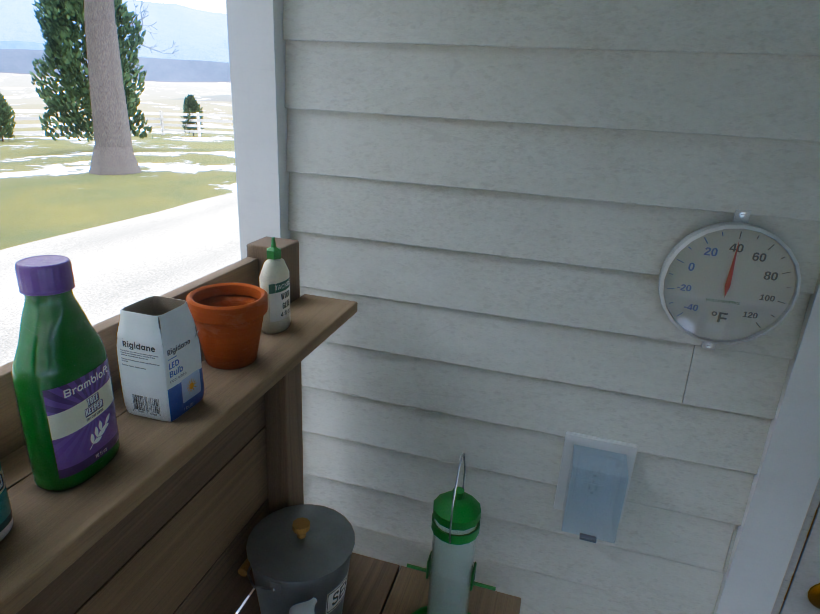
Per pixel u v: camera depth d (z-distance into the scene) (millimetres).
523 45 910
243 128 1060
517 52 925
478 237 1034
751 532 1057
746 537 1063
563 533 1184
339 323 931
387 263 1106
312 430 1284
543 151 959
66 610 653
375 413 1228
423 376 1165
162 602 826
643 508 1124
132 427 604
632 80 889
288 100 1050
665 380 1024
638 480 1103
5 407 541
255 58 1010
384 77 993
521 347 1083
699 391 1012
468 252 1057
